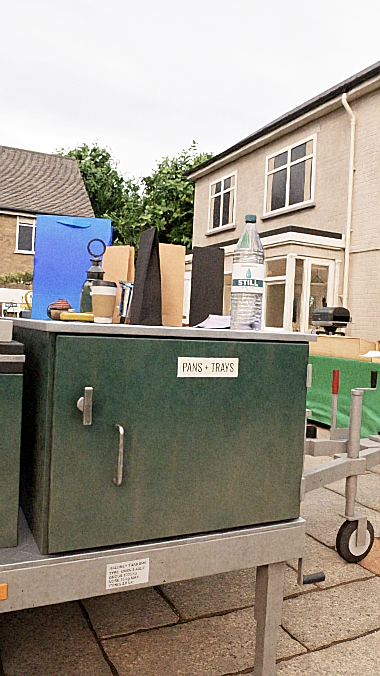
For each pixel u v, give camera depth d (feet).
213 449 4.067
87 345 3.598
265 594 4.518
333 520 9.018
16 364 3.646
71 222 5.642
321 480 6.580
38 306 5.629
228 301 43.159
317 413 17.479
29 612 5.704
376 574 7.052
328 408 17.136
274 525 4.358
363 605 6.198
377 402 15.362
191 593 6.317
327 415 17.063
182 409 3.936
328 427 17.791
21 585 3.456
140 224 56.579
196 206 46.864
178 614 5.856
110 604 5.973
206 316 5.552
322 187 31.320
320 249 28.736
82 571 3.639
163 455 3.881
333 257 29.160
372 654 5.224
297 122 32.716
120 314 5.173
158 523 3.884
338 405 16.750
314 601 6.253
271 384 4.285
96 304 4.264
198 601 6.136
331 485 11.093
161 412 3.861
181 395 3.928
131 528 3.790
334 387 8.365
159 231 53.581
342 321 26.764
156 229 4.578
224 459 4.115
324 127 31.310
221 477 4.109
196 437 3.998
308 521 8.923
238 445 4.167
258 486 4.267
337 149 30.206
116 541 3.743
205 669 4.895
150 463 3.838
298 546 4.477
